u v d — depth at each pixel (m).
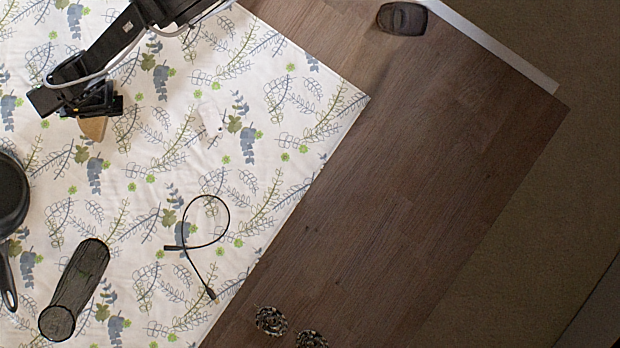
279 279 0.908
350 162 0.917
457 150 0.917
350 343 0.903
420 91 0.922
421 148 0.917
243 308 0.906
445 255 0.909
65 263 0.910
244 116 0.920
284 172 0.915
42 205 0.914
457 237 0.910
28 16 0.929
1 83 0.924
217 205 0.913
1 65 0.925
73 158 0.918
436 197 0.914
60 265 0.909
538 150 0.917
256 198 0.914
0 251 0.871
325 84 0.922
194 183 0.915
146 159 0.917
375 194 0.914
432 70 0.923
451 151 0.917
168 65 0.924
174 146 0.918
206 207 0.913
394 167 0.916
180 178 0.915
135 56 0.925
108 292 0.907
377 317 0.905
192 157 0.917
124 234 0.911
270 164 0.916
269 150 0.917
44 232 0.912
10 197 0.911
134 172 0.916
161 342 0.903
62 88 0.732
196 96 0.922
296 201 0.913
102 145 0.918
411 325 0.904
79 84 0.668
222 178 0.915
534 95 0.921
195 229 0.911
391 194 0.914
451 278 0.907
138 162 0.917
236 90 0.922
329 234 0.911
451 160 0.916
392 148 0.918
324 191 0.915
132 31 0.500
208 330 0.904
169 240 0.911
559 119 0.919
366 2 0.929
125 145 0.918
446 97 0.921
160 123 0.920
